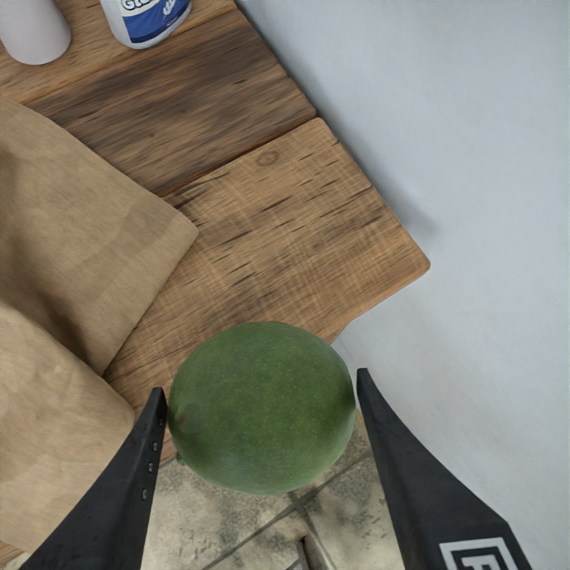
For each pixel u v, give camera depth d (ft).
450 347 1.523
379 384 2.551
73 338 1.071
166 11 1.297
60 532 0.359
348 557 3.363
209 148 1.271
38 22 1.215
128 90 1.318
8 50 1.292
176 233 1.116
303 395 0.474
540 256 0.938
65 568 0.331
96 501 0.385
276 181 1.248
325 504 3.464
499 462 1.659
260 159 1.267
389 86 1.086
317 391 0.484
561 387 1.104
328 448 0.494
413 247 1.204
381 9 0.973
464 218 1.095
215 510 3.425
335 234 1.207
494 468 1.728
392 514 0.417
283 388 0.467
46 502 0.933
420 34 0.912
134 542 0.392
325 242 1.199
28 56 1.284
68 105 1.296
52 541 0.352
